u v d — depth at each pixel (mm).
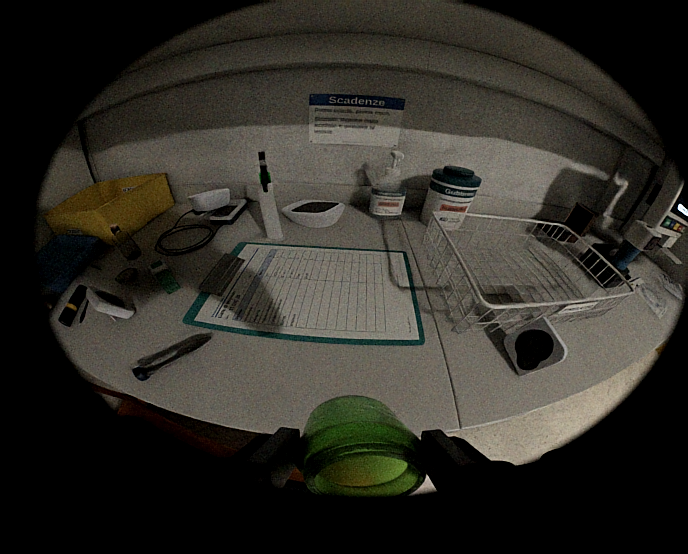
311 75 366
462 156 521
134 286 281
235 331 246
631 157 442
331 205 487
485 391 193
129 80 242
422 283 358
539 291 347
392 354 242
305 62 310
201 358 205
